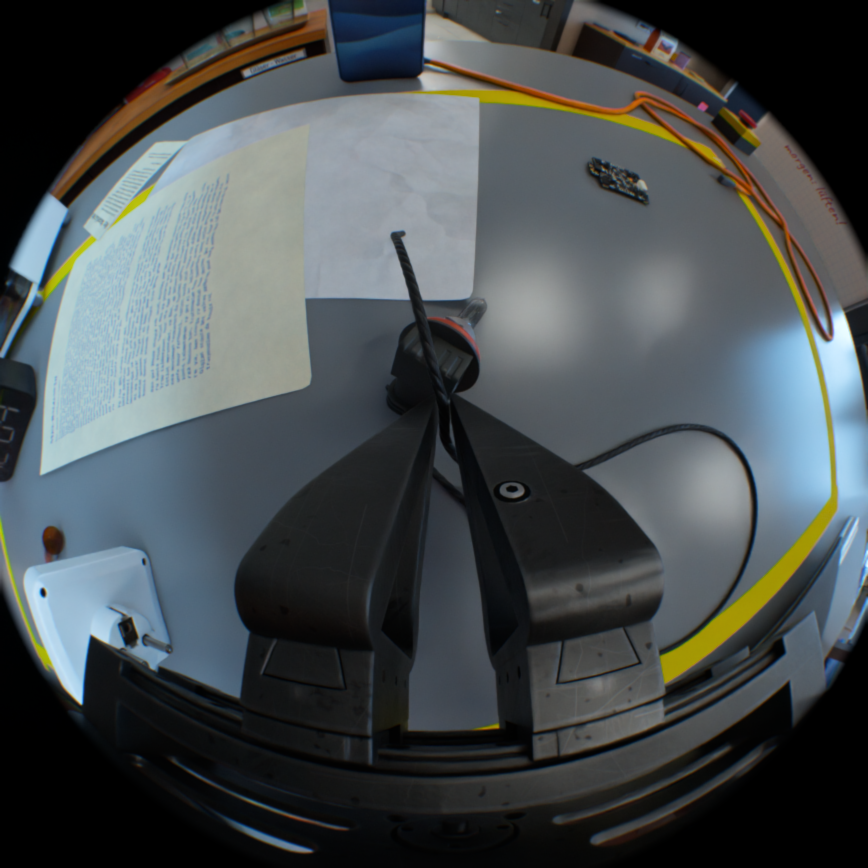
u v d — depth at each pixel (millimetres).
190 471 127
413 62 138
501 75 166
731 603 136
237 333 133
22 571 98
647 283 148
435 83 159
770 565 140
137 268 132
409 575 71
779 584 139
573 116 163
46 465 113
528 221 146
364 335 137
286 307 135
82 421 122
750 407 147
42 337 123
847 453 160
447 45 173
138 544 121
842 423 161
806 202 264
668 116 183
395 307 138
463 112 154
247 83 157
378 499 51
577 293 144
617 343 143
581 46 661
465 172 146
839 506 152
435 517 132
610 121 166
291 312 135
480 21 1115
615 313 144
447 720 123
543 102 162
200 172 140
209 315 133
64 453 117
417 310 85
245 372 132
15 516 104
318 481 56
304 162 143
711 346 148
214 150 143
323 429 133
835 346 172
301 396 133
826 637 141
